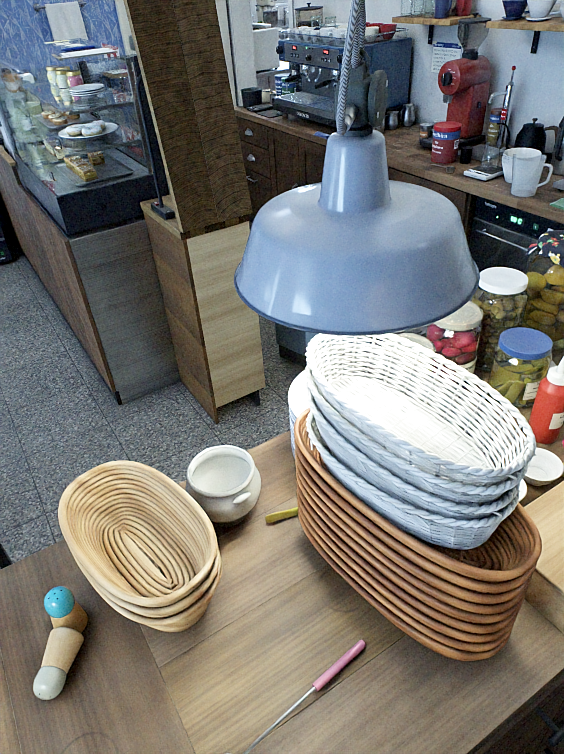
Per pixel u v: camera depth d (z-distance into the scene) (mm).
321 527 809
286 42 3482
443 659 779
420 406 728
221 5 4728
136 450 2575
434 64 3198
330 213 641
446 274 611
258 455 1121
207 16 1844
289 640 814
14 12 4066
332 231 608
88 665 806
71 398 2923
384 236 594
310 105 3427
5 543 2202
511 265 2535
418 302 599
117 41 4496
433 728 713
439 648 726
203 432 2643
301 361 2990
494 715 720
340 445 686
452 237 615
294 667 783
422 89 3339
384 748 698
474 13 2675
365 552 740
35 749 725
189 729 730
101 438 2657
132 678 787
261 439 2577
